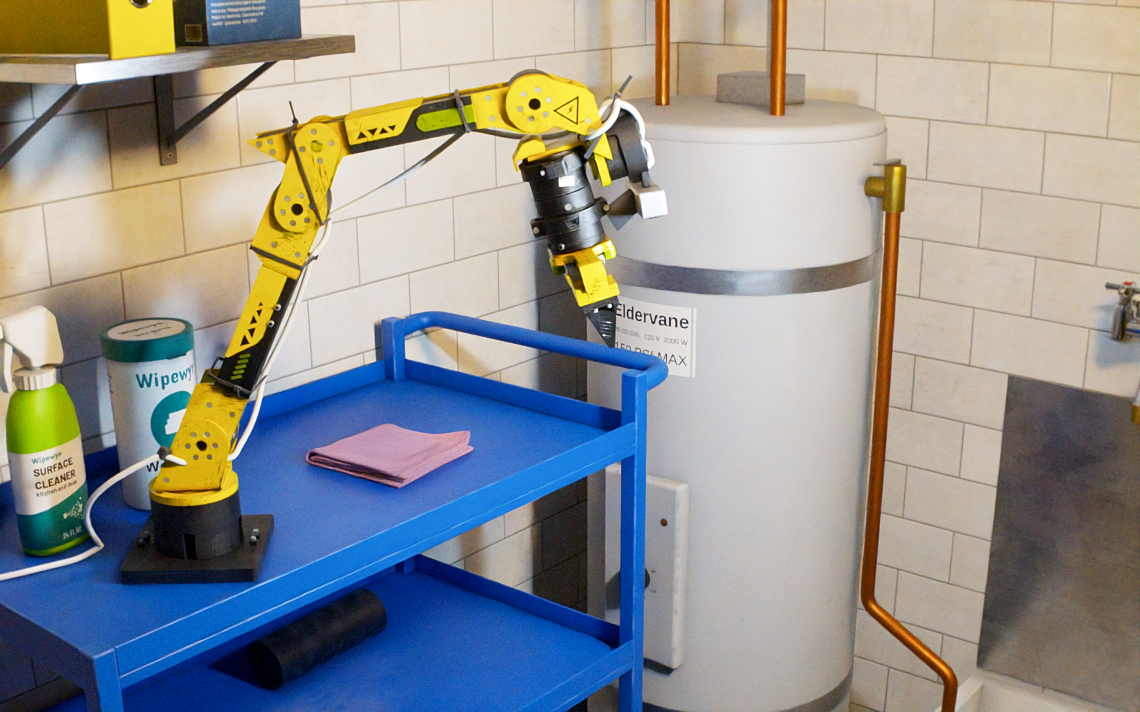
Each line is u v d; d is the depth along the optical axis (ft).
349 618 6.176
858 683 8.519
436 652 6.259
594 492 7.184
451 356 7.197
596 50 7.582
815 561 6.832
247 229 6.010
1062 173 6.844
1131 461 6.983
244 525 4.937
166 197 5.648
